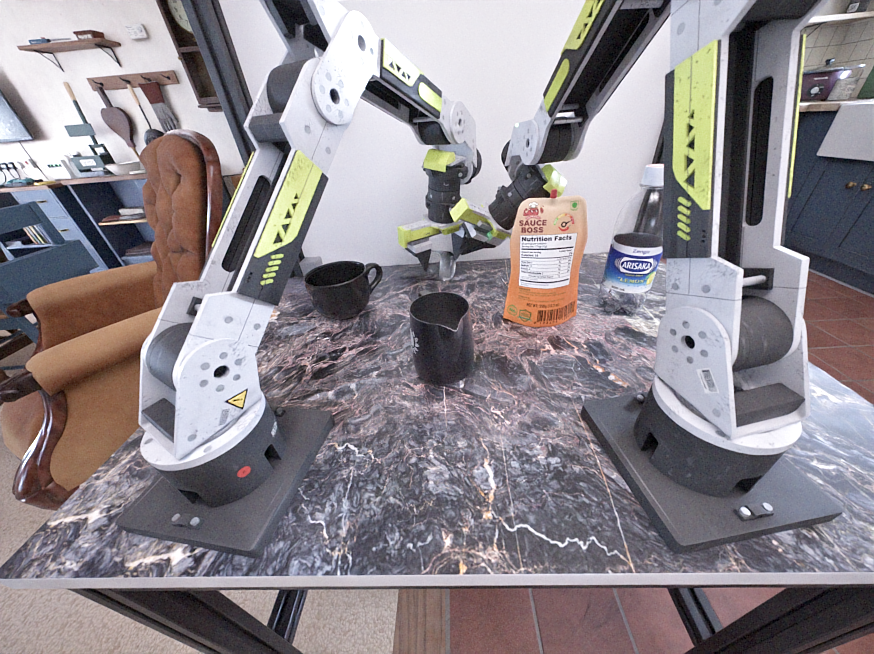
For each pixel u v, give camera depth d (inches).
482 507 10.90
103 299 45.17
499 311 21.54
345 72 11.21
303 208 11.00
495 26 20.27
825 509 9.58
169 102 93.64
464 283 25.50
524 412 14.19
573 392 14.98
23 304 40.83
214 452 9.85
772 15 7.27
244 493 11.16
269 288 10.65
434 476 11.96
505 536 10.11
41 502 30.52
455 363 15.06
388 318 21.80
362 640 28.27
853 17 77.12
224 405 10.18
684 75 8.22
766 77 8.44
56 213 97.24
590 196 26.02
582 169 24.89
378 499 11.38
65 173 98.56
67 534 11.14
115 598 12.32
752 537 9.55
